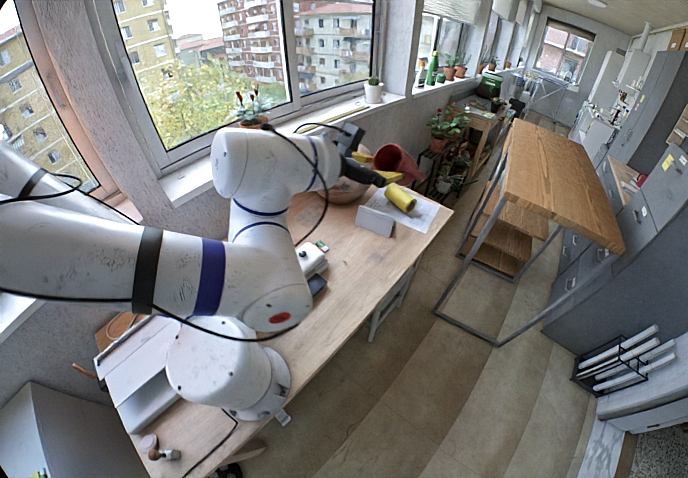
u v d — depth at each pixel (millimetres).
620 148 1566
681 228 511
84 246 153
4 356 306
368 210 910
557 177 829
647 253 667
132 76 478
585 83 3705
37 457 241
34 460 230
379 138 1416
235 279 255
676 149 564
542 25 3598
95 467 402
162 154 709
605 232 614
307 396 1135
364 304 723
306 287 313
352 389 1166
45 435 310
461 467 875
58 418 407
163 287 203
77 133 465
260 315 277
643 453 645
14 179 155
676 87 761
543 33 3788
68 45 252
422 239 908
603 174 1429
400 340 1352
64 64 267
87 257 154
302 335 653
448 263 1738
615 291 853
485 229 876
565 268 1453
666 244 584
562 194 745
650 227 663
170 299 210
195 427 463
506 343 1310
